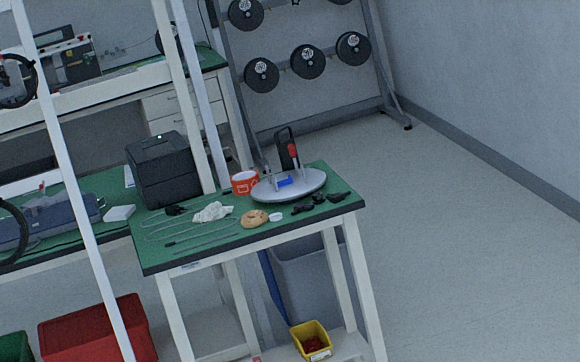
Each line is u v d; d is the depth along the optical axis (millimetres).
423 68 5844
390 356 3711
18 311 4890
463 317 3845
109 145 6191
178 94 3331
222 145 5985
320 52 6058
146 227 3230
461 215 4733
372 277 4357
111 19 5984
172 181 3494
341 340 3516
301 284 3625
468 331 3738
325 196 3116
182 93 3333
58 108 3281
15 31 5864
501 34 4597
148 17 6034
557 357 3415
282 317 4208
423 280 4215
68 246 3381
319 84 6404
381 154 5777
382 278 4325
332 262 3489
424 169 5399
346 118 6495
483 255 4292
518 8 4325
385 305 4092
